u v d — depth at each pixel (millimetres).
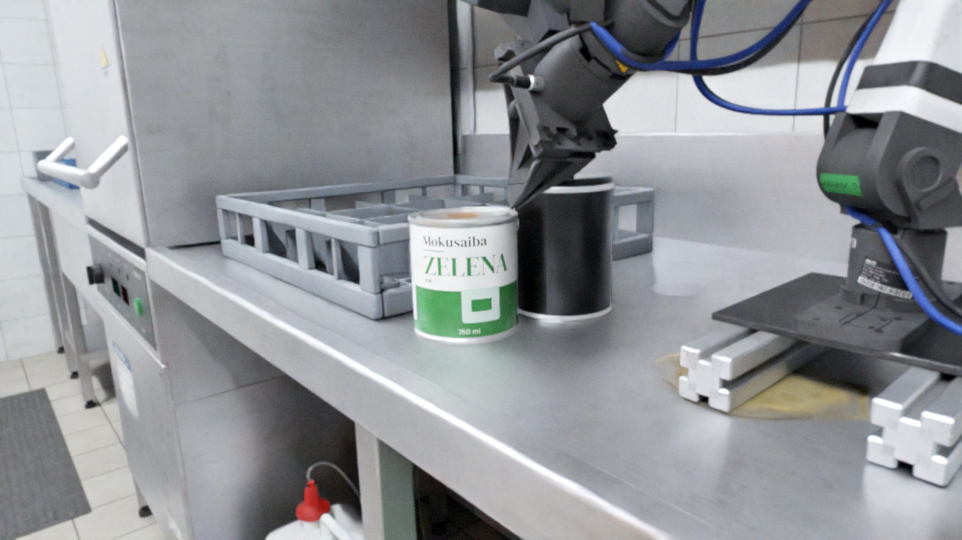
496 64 1394
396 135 1365
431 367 538
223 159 1140
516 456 371
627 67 424
